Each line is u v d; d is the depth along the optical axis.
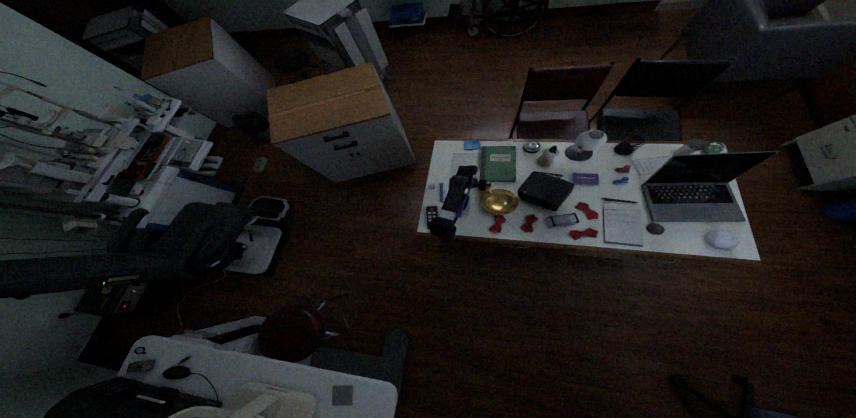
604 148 1.237
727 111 1.986
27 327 1.637
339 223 2.106
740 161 0.954
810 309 1.448
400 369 1.541
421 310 1.751
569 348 1.544
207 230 1.455
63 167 1.414
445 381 1.571
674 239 1.037
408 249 1.933
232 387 0.999
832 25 1.348
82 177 1.428
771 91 1.997
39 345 1.691
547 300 1.661
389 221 2.047
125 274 1.223
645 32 2.417
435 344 1.658
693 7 2.449
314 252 2.038
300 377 0.977
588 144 1.085
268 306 1.921
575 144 1.259
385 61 2.328
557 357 1.535
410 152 2.003
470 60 2.615
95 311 1.674
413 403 1.552
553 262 1.746
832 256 1.529
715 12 1.688
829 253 1.537
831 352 1.366
